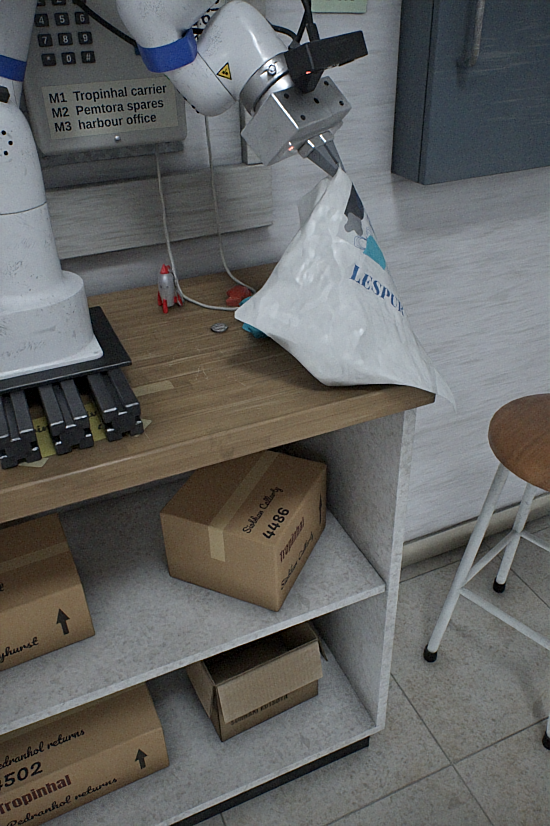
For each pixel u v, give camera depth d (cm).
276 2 99.2
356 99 111.4
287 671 123.7
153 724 117.5
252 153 106.2
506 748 136.9
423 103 107.4
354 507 113.1
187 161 105.4
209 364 88.2
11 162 68.6
